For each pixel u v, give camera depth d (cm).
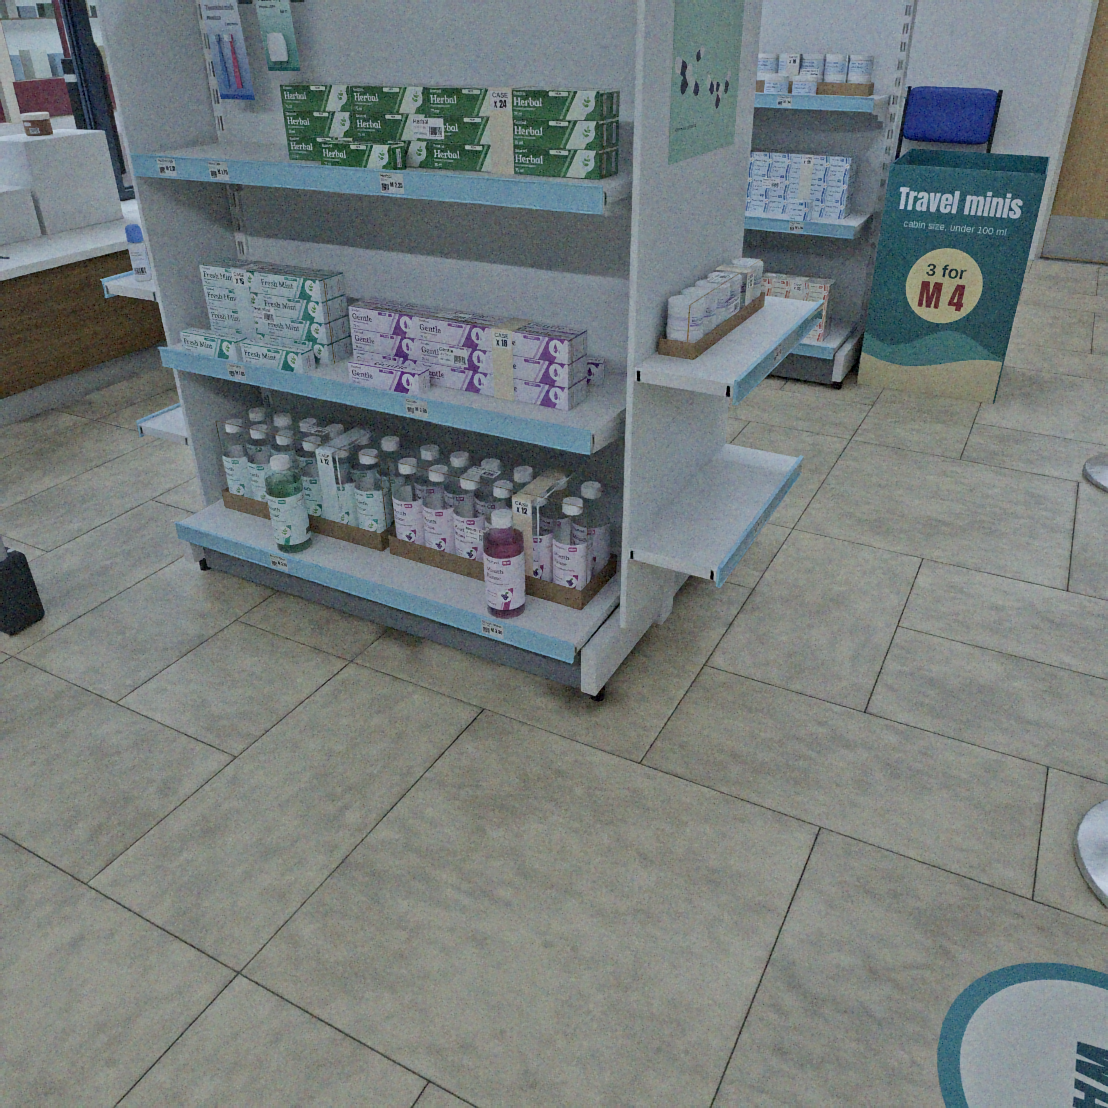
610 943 125.6
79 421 290.3
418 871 136.5
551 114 135.7
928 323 294.6
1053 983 119.2
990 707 167.4
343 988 119.9
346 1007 117.6
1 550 183.5
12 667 179.9
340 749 159.4
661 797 149.1
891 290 295.0
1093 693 170.5
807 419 286.3
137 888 133.8
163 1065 110.8
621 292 162.7
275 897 132.5
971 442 270.5
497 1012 116.9
